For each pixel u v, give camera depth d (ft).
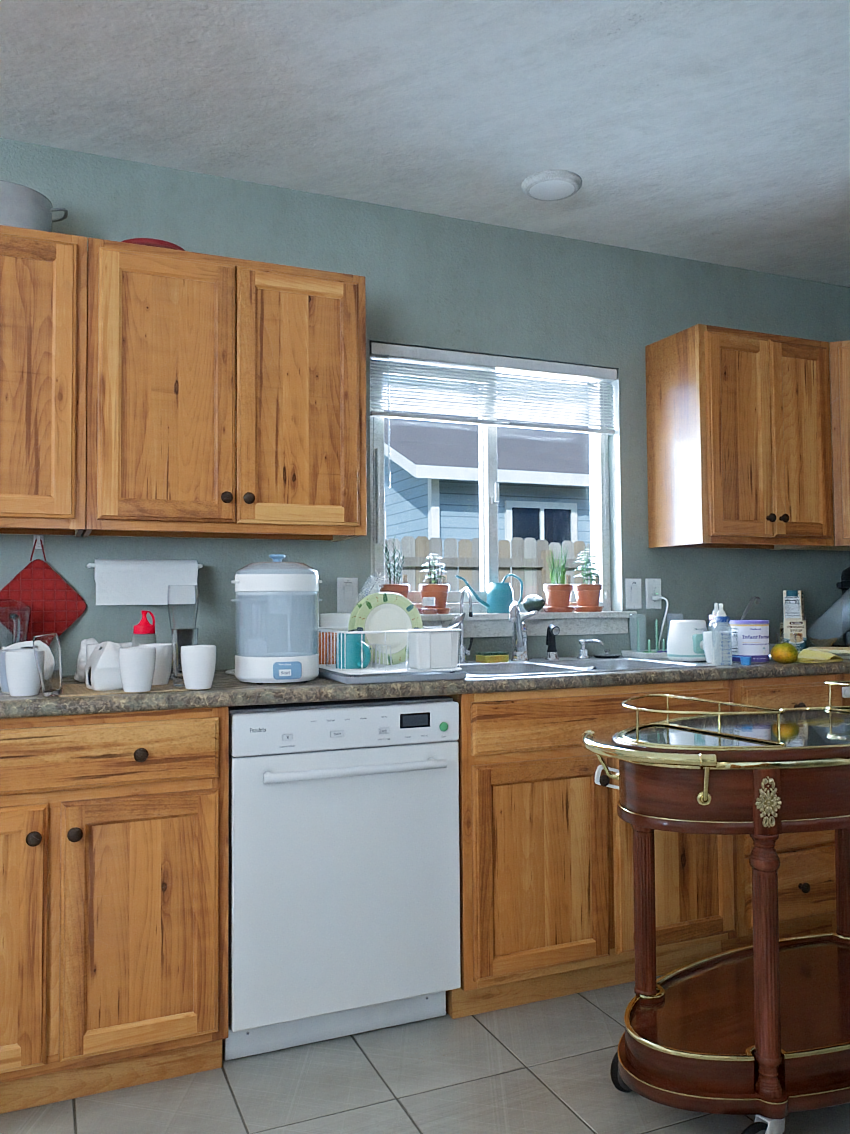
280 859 7.156
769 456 10.545
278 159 8.853
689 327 11.499
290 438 8.312
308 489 8.361
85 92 7.664
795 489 10.716
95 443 7.682
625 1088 6.693
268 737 7.143
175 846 6.810
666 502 10.800
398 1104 6.620
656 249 11.212
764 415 10.539
